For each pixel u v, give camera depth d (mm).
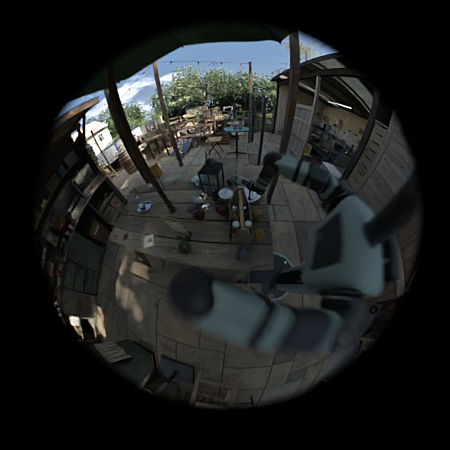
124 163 2295
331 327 54
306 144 1888
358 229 128
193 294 103
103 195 1504
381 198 366
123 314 673
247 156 2587
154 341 545
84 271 587
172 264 1221
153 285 699
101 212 1211
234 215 545
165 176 2327
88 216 1089
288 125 695
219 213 687
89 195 923
